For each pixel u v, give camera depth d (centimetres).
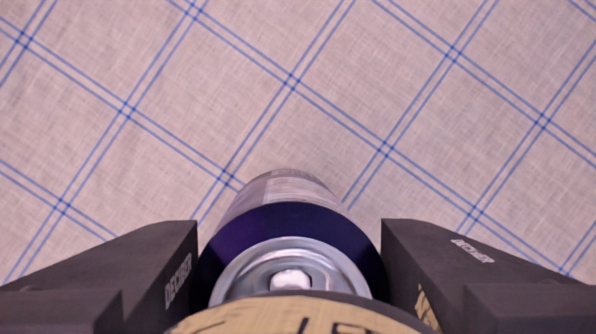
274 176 20.6
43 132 23.6
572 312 7.2
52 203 24.0
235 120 24.0
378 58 24.0
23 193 23.8
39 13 23.1
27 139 23.6
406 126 24.4
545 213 25.2
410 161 24.6
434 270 10.8
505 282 10.2
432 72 24.2
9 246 24.1
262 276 12.7
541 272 10.8
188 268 13.7
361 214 24.7
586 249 25.5
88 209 24.1
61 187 23.9
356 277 12.6
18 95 23.4
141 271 10.7
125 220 24.2
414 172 24.6
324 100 24.1
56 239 24.1
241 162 24.2
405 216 24.8
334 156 24.4
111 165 23.9
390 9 23.8
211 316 5.4
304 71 23.9
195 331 5.2
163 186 24.1
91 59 23.4
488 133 24.6
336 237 13.0
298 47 23.8
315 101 24.1
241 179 24.3
